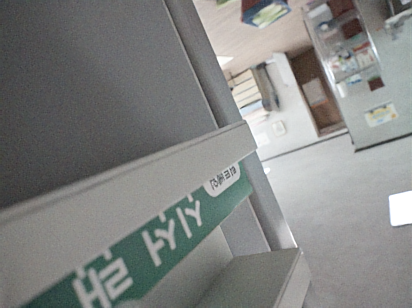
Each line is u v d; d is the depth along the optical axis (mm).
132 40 245
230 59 5160
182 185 137
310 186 3775
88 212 96
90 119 187
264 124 7366
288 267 200
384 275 1601
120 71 222
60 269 83
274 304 168
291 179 4551
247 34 4181
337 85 4327
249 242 290
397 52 3981
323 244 2200
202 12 2869
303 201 3325
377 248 1868
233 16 3303
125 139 205
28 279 76
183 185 137
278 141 7301
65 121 173
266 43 5161
